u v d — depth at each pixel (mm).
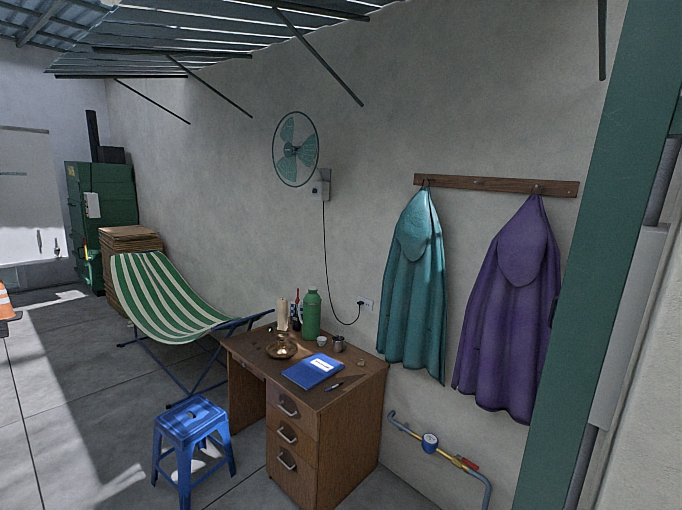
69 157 4779
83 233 4353
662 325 372
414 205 1566
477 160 1513
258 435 2374
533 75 1324
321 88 2083
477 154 1510
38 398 2624
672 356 370
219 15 1602
